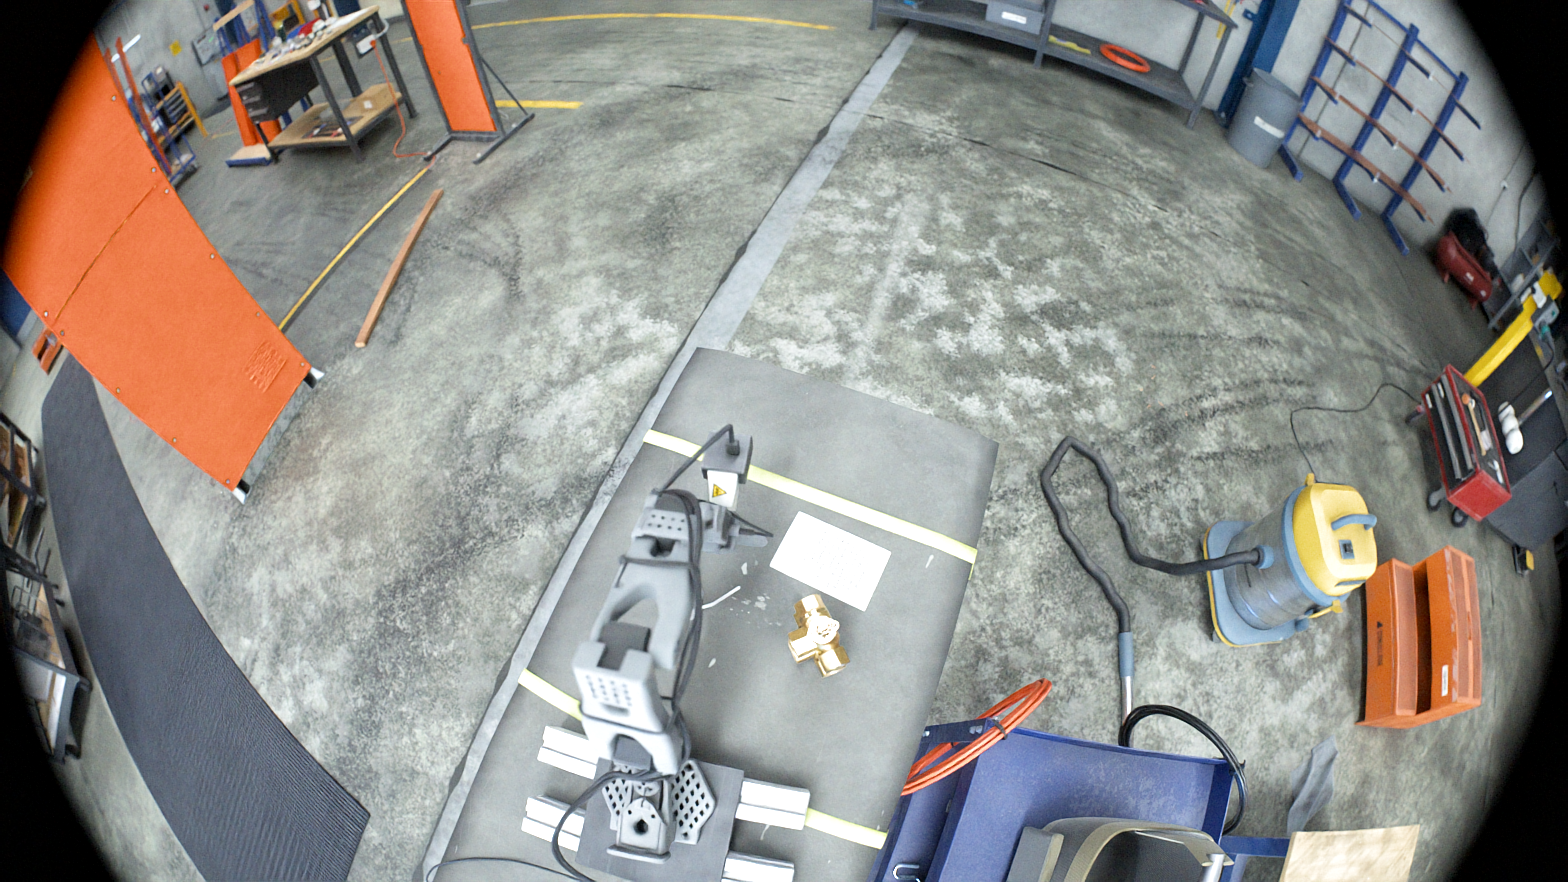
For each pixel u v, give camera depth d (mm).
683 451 729
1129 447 1590
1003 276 1953
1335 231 2406
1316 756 1018
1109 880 526
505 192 2284
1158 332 1837
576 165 2359
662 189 2222
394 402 1698
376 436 1629
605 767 489
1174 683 1217
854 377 1720
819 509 686
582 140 2481
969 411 1657
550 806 469
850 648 600
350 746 1121
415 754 1137
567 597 634
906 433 736
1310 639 1220
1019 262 1996
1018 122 2587
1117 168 2417
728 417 750
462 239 2125
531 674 586
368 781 1077
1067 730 1187
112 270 735
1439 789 763
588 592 633
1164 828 424
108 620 1134
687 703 568
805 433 737
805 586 634
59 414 1760
